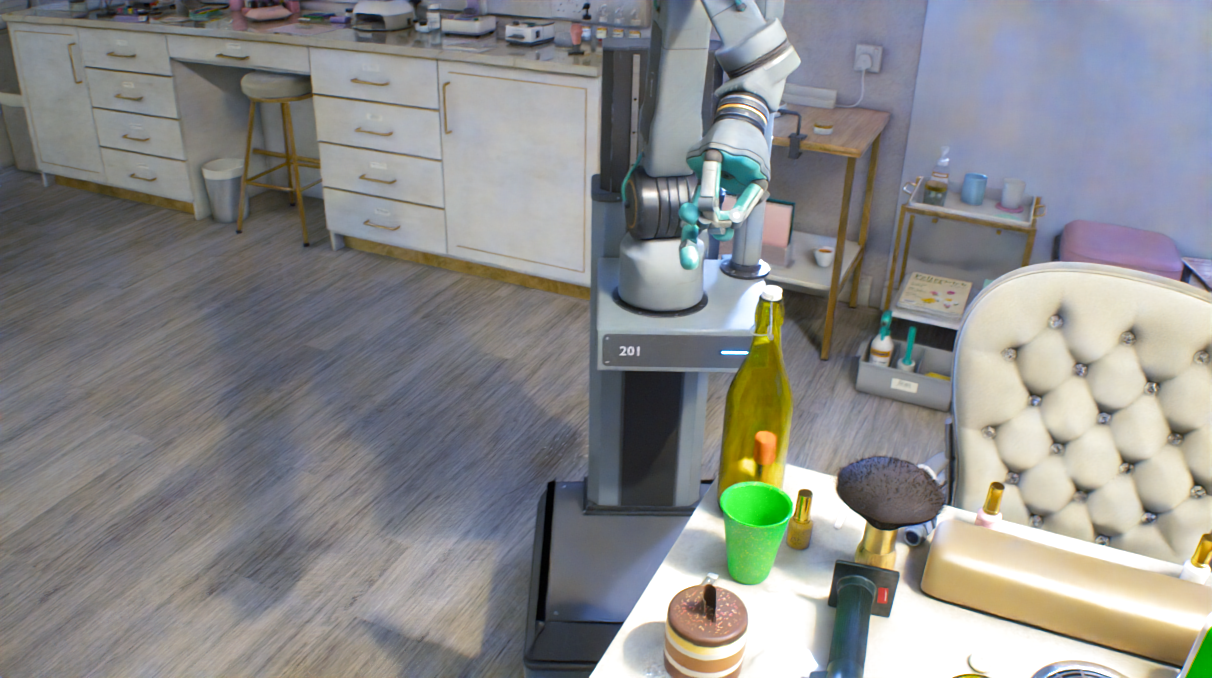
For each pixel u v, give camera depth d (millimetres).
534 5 3593
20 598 2103
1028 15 2942
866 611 1022
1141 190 3013
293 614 2113
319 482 2557
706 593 979
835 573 1065
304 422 2815
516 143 3356
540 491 2551
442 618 2122
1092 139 3016
